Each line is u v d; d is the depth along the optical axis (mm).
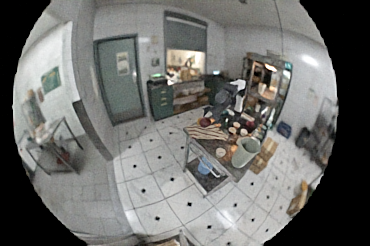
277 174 677
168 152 1537
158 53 1957
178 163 1338
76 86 666
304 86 729
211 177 884
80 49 668
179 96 2428
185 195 866
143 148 1595
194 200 789
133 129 2058
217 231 305
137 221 469
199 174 943
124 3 963
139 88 2180
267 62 523
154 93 1949
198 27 2018
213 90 2773
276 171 739
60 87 987
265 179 735
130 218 485
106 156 1204
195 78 2459
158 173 1174
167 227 445
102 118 1462
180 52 5391
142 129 2071
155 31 1667
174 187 979
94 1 461
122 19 1183
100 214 364
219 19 1919
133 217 511
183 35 1966
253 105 1081
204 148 589
